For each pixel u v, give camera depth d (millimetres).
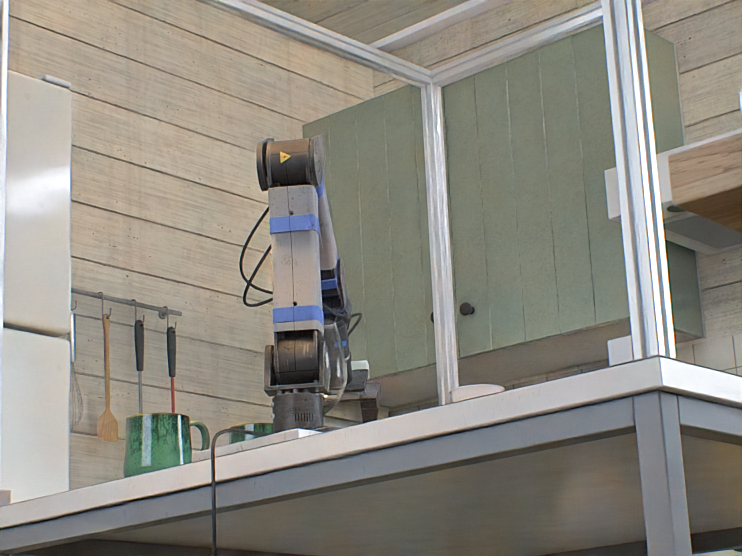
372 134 4306
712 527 2625
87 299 3790
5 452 2620
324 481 1855
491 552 2828
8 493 2306
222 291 4134
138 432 2168
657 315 1570
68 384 2748
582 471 2020
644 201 1600
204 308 4072
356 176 4318
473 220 4019
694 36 4064
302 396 2020
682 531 1537
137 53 4086
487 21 4536
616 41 1664
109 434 3664
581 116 3851
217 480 1968
